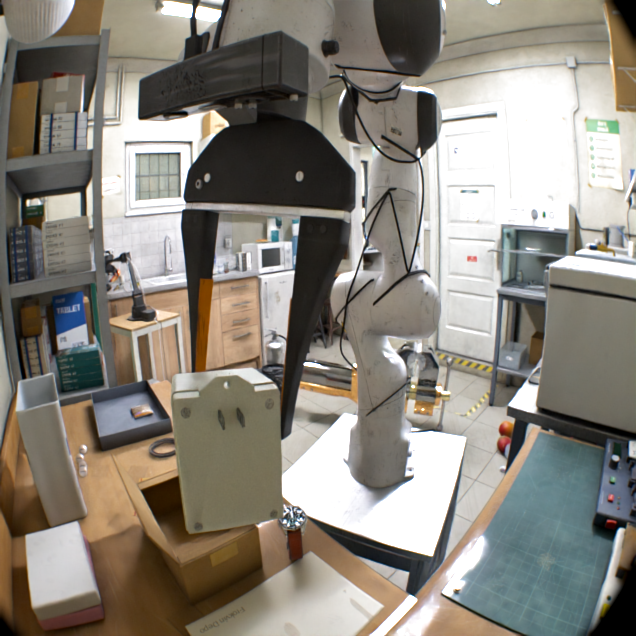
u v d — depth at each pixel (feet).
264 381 0.824
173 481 1.991
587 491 1.630
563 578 1.139
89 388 3.585
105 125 9.783
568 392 2.494
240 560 1.523
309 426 9.029
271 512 0.803
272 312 12.608
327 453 2.917
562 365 2.541
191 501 0.723
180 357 8.959
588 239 7.528
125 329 7.716
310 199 0.734
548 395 2.666
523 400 3.024
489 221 10.331
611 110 6.167
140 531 1.782
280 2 0.669
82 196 5.298
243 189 0.816
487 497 5.726
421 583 1.814
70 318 4.681
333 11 0.764
